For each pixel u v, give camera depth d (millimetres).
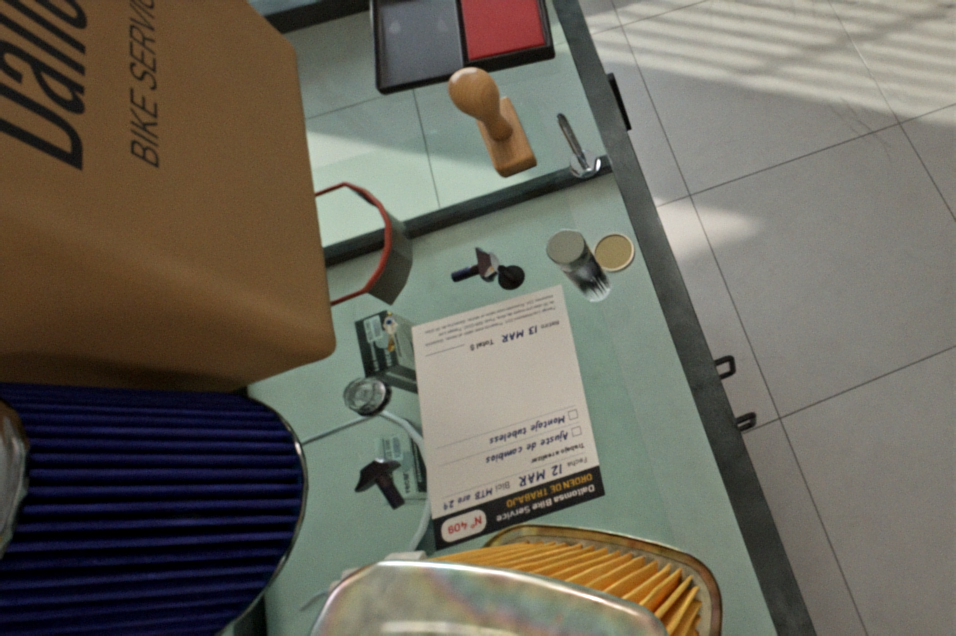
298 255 385
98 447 247
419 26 487
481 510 354
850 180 1498
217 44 381
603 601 204
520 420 373
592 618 202
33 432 230
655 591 253
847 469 1241
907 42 1663
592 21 1684
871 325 1357
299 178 418
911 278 1400
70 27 276
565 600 204
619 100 705
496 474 361
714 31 1674
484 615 202
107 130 275
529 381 382
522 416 374
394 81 466
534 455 365
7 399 233
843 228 1448
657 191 1483
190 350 322
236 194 347
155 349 309
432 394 379
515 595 204
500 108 441
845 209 1467
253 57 417
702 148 1530
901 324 1358
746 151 1527
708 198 1476
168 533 268
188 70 345
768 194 1481
